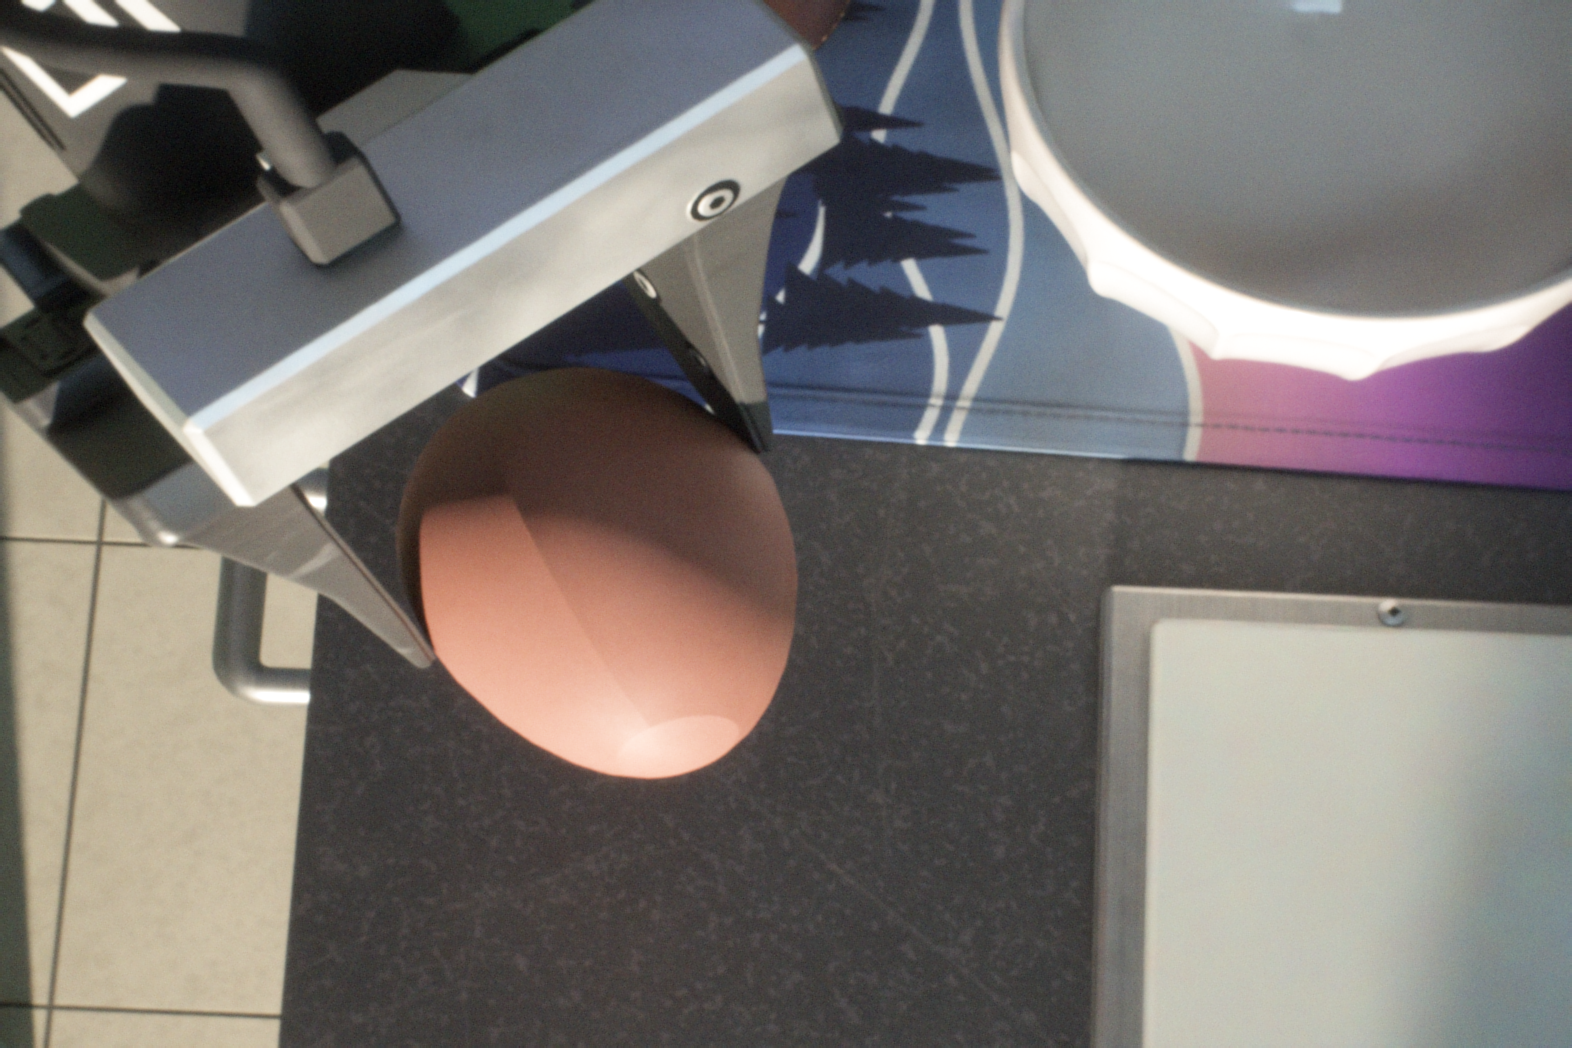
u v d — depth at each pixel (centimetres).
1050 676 79.5
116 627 174.6
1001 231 82.2
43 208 65.1
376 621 67.2
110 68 50.7
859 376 81.1
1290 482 81.0
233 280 53.4
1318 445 81.0
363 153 51.9
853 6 83.7
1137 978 77.1
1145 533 80.5
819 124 55.1
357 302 52.9
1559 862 77.6
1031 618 79.9
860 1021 77.2
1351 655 78.7
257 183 52.0
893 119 82.9
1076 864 78.3
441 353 54.3
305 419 53.7
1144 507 80.7
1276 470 81.1
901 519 80.4
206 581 175.4
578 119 53.7
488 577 67.4
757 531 68.2
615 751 67.5
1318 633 78.9
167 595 175.1
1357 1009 76.5
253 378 52.6
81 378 62.6
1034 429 80.9
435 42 61.0
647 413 68.5
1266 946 76.8
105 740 173.0
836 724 79.0
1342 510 80.9
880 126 82.8
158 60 50.0
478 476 67.9
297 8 59.5
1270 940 76.9
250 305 53.2
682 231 55.2
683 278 65.4
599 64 54.0
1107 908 77.5
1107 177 81.0
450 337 54.1
